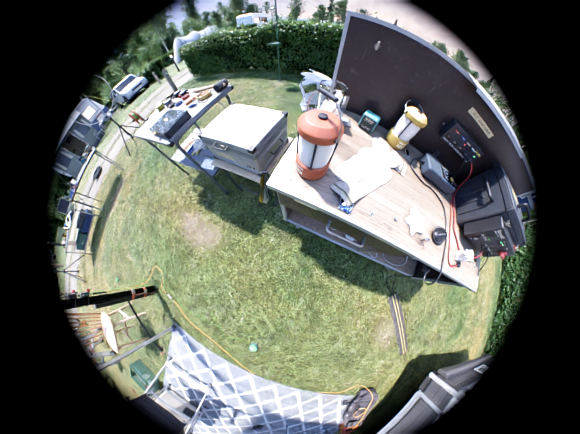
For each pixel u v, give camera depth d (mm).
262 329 829
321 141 180
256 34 942
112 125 2190
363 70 227
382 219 290
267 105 1421
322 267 952
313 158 226
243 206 1071
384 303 867
